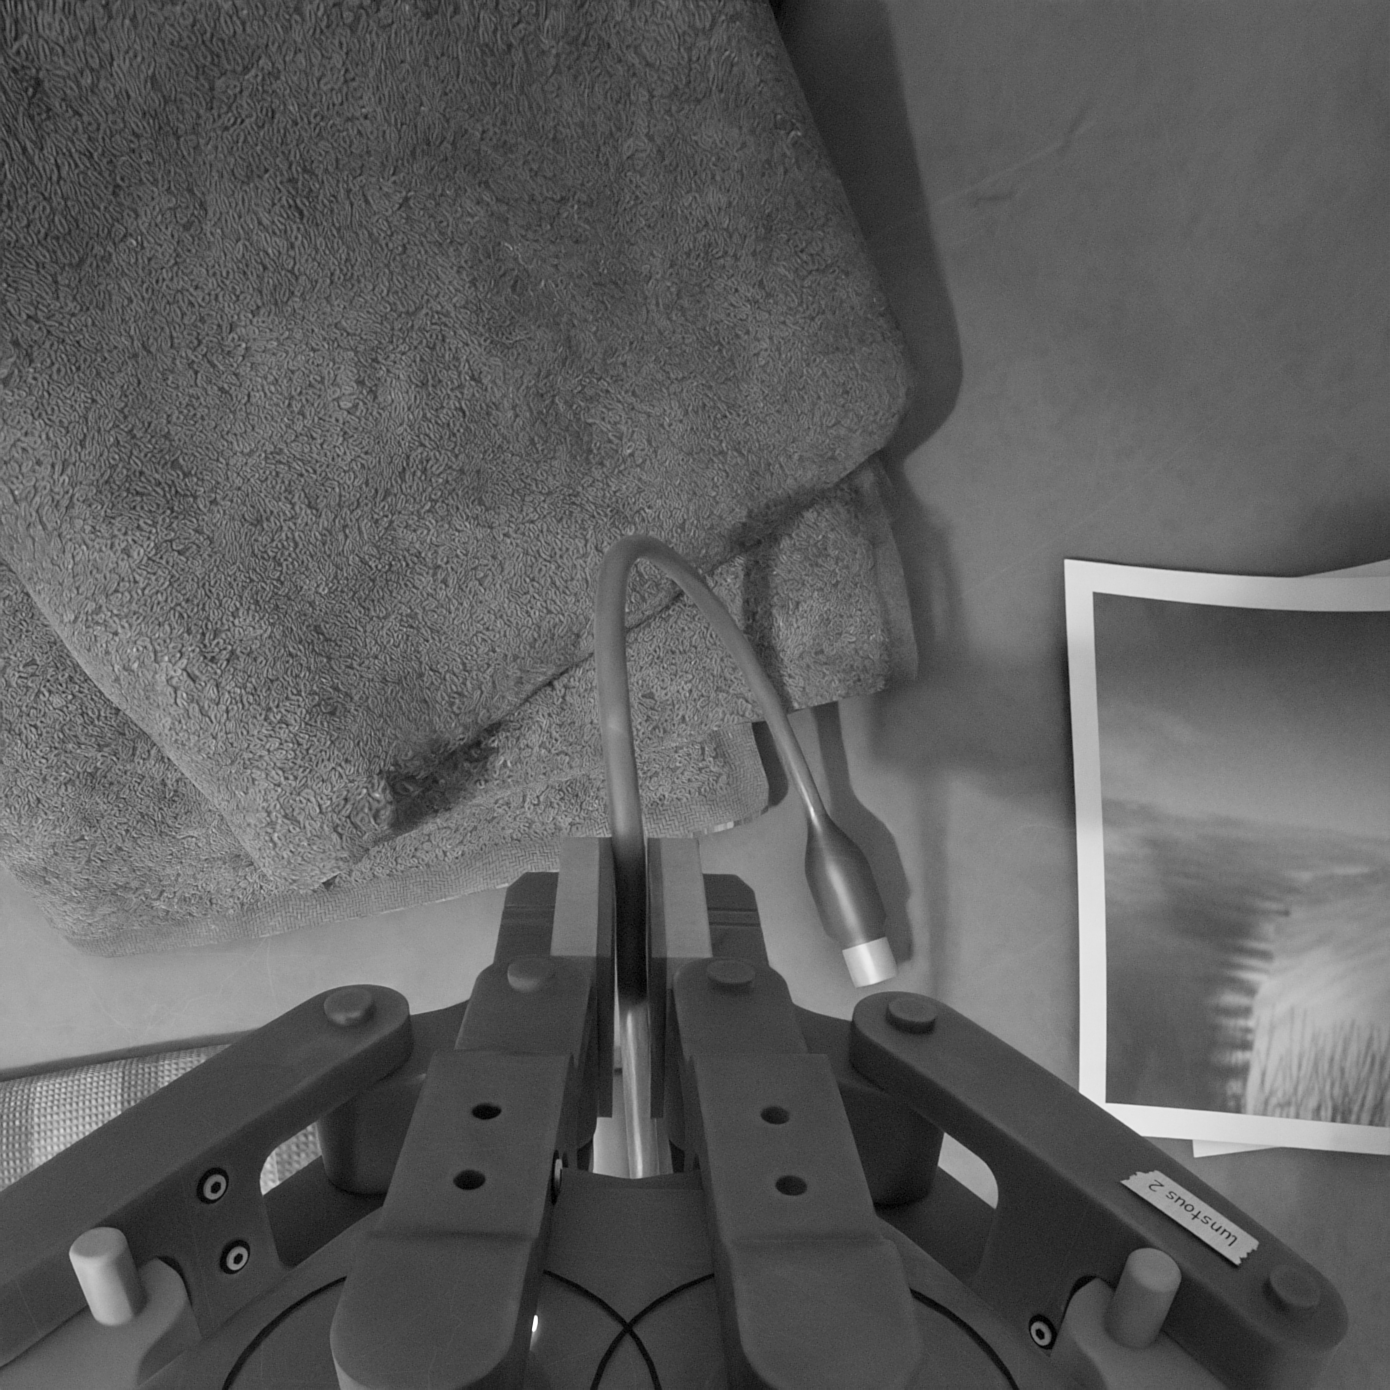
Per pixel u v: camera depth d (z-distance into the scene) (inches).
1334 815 8.28
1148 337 7.59
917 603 8.38
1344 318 7.48
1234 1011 8.84
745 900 5.68
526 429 6.52
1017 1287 4.25
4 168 5.13
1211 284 7.48
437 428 6.32
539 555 7.08
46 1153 9.56
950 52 7.30
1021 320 7.64
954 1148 9.55
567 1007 4.68
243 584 6.48
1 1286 3.80
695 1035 4.49
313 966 9.66
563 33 5.86
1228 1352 3.40
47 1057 10.04
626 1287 3.63
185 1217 4.28
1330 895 8.47
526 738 8.12
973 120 7.37
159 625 6.44
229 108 5.37
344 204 5.63
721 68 6.14
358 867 9.21
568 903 5.41
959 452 7.97
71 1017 9.93
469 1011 4.71
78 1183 4.14
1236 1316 3.31
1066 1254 3.94
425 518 6.66
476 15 5.65
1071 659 8.23
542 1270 3.63
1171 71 7.25
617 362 6.55
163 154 5.36
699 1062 4.02
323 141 5.52
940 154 7.43
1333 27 7.17
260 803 7.38
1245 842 8.46
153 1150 4.24
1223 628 7.96
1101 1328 3.70
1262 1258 3.45
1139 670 8.17
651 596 7.47
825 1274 3.14
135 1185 4.10
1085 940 8.87
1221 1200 3.66
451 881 9.23
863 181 7.51
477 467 6.55
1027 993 9.16
